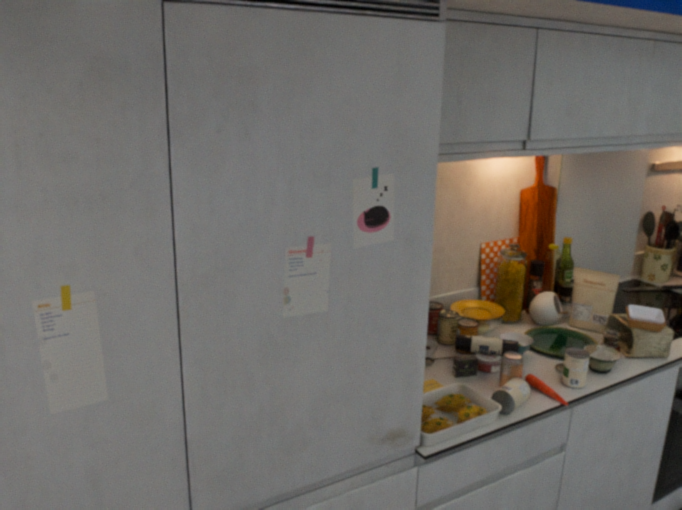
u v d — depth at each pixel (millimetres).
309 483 1417
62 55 938
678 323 2450
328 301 1317
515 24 1784
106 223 1036
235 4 1067
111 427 1130
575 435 1956
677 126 2339
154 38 1003
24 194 959
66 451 1096
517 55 1818
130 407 1140
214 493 1286
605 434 2053
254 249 1195
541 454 1909
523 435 1806
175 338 1154
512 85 1836
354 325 1370
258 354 1258
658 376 2146
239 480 1311
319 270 1285
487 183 2387
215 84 1075
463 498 1732
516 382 1808
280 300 1254
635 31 2073
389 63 1250
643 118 2199
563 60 1920
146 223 1072
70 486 1116
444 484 1672
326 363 1355
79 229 1016
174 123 1055
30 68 919
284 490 1383
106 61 973
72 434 1094
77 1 930
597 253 2860
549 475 1935
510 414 1775
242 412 1273
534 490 1912
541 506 1957
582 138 2070
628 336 2299
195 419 1219
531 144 1947
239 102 1106
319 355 1340
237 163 1133
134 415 1148
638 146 2263
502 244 2505
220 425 1253
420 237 1407
